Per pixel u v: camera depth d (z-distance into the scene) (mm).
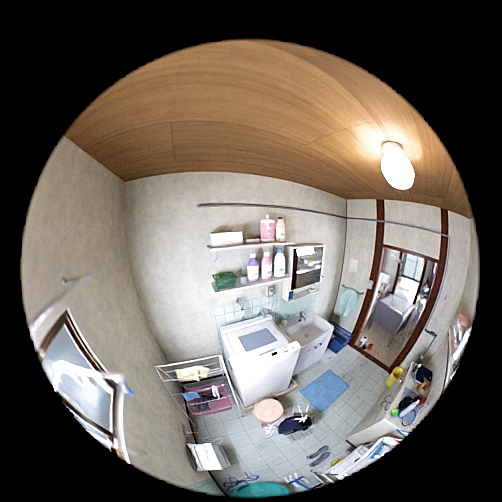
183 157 634
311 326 1763
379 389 854
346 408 842
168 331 1150
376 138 257
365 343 1805
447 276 390
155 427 319
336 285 2069
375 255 1437
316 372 1547
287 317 1740
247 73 106
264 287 1458
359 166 608
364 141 328
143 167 590
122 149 311
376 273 1449
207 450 381
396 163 244
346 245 1886
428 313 639
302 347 1293
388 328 1573
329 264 1834
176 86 107
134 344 665
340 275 2051
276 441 658
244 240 1147
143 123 222
